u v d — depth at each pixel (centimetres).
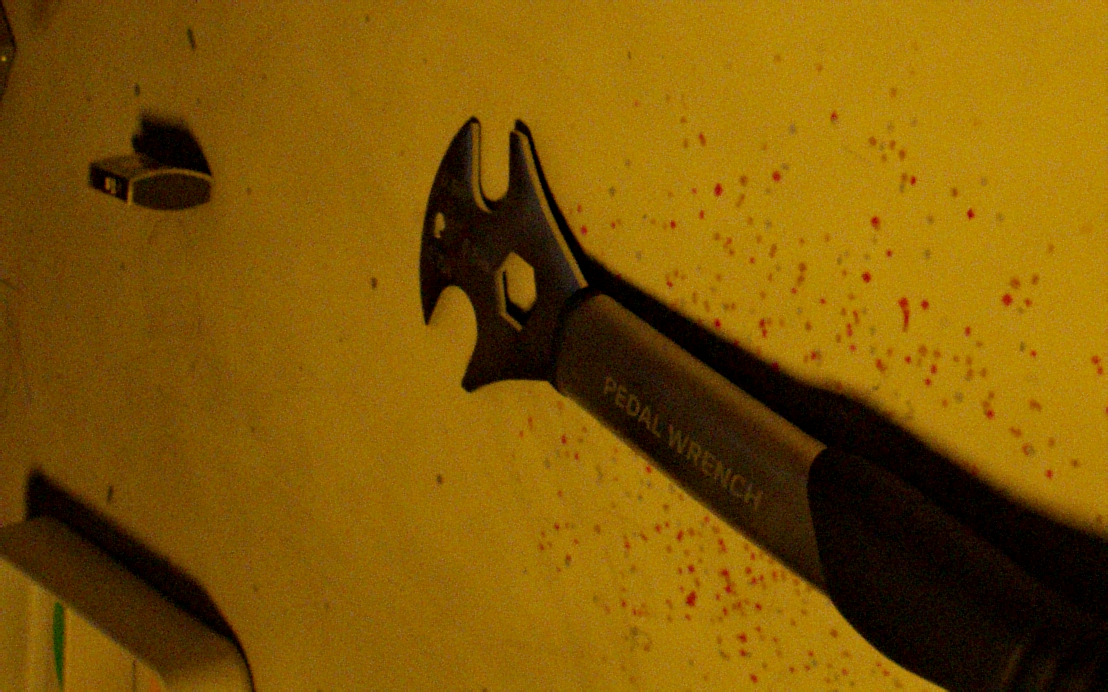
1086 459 18.9
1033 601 16.9
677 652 23.1
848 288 21.2
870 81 21.1
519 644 25.7
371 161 28.7
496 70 26.1
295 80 31.0
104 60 39.7
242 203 32.6
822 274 21.5
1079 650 16.0
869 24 21.1
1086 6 19.1
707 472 20.3
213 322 33.8
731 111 22.6
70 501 41.6
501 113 26.0
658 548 23.4
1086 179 19.1
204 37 34.5
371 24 28.9
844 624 21.1
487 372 25.2
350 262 29.2
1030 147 19.6
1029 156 19.6
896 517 18.1
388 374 28.2
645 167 23.7
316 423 30.3
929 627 17.1
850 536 18.1
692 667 22.9
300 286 30.6
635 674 23.7
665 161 23.4
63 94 42.3
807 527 19.0
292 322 30.9
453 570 27.0
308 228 30.4
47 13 43.8
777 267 21.9
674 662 23.2
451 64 27.0
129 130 38.0
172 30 36.0
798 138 21.8
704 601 22.7
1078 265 19.1
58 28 42.9
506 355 24.8
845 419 21.1
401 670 28.4
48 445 42.9
